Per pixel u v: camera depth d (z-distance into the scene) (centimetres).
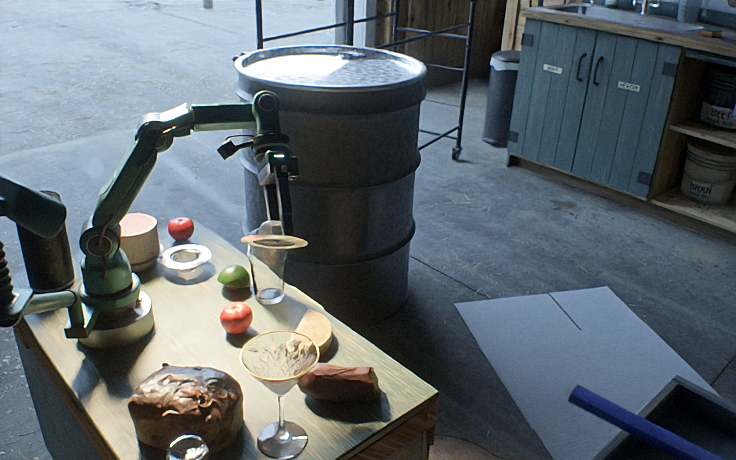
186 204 307.9
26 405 180.3
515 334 221.1
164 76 533.9
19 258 255.2
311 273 209.0
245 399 109.4
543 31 327.9
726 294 251.5
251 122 114.4
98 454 109.3
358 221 202.3
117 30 721.5
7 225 280.7
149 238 143.4
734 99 283.5
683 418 73.5
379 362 119.7
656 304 243.2
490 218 307.1
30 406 180.0
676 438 60.8
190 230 157.8
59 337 122.5
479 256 272.2
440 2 508.6
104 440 99.9
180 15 832.3
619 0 350.8
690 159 307.9
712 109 291.8
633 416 63.2
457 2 521.8
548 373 202.9
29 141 380.0
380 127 191.5
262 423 104.5
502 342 216.7
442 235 288.7
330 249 204.7
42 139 383.8
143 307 125.0
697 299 247.4
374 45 496.3
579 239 290.6
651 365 208.2
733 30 306.1
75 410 111.5
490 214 311.3
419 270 259.4
